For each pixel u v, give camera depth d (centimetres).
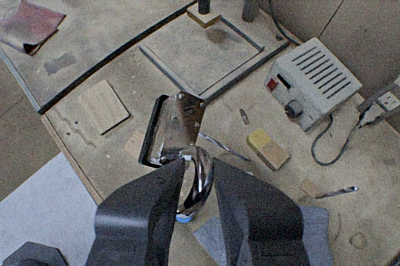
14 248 48.7
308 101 37.4
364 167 43.1
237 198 8.4
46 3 54.9
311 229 40.9
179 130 17.0
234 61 45.1
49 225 49.4
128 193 8.7
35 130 142.4
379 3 33.3
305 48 38.7
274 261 6.7
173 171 11.4
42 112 50.1
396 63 36.7
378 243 40.2
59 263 46.9
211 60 45.3
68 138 46.9
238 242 10.6
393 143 43.8
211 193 43.5
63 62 50.9
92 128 47.0
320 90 36.9
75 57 51.0
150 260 7.8
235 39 46.2
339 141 44.3
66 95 49.0
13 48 52.8
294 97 40.1
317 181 43.0
